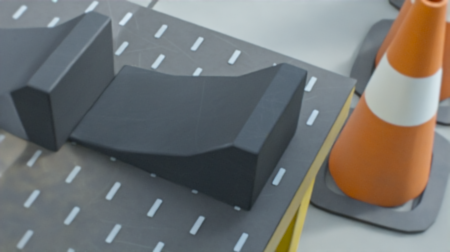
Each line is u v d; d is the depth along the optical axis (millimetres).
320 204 1773
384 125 1639
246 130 838
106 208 894
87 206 895
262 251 872
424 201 1784
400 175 1718
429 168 1792
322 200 1778
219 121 882
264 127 841
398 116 1613
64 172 919
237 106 883
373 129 1660
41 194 901
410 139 1653
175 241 874
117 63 1018
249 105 868
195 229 882
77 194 903
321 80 1016
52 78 867
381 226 1753
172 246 870
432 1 1496
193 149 870
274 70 894
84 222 883
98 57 934
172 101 948
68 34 906
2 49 980
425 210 1772
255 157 827
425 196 1792
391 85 1580
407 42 1511
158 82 979
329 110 989
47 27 980
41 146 939
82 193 904
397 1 2159
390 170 1706
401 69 1548
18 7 1070
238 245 873
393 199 1764
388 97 1598
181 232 881
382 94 1606
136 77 989
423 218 1760
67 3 1077
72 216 885
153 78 985
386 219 1755
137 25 1058
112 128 939
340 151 1775
